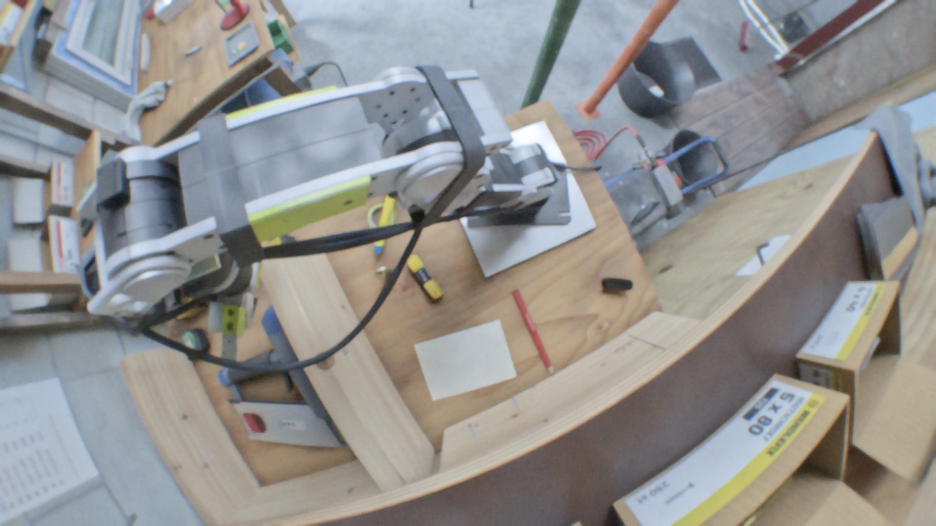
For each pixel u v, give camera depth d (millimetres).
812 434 91
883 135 151
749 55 1508
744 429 136
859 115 739
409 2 1578
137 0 670
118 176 102
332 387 426
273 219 150
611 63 1523
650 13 755
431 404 613
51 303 304
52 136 372
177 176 141
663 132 1493
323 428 563
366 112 199
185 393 559
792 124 1453
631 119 1501
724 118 1474
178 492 422
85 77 456
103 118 579
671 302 707
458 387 612
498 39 1546
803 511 88
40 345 264
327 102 168
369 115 204
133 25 657
